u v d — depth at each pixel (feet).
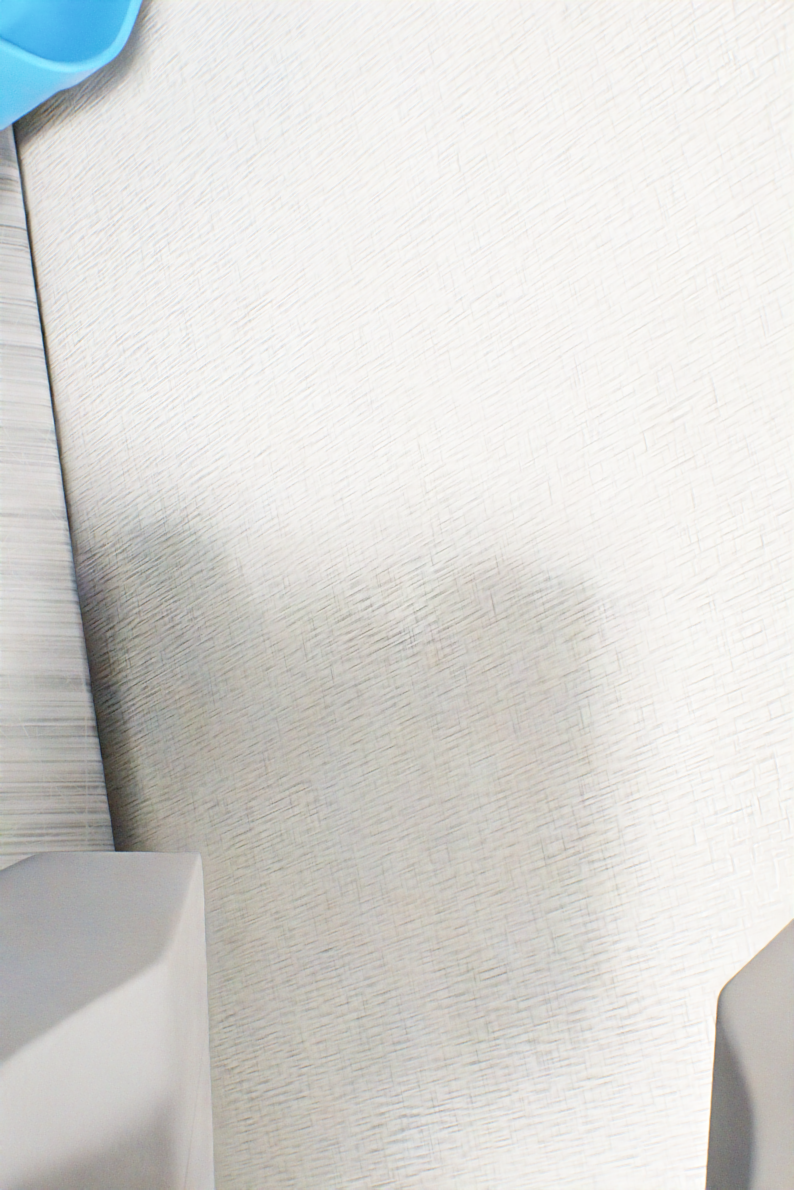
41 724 1.574
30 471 1.634
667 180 1.240
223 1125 1.532
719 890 1.194
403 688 1.400
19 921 0.507
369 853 1.420
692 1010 1.205
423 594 1.388
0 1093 0.426
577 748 1.280
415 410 1.400
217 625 1.556
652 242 1.248
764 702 1.174
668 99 1.242
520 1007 1.309
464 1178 1.341
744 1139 0.424
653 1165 1.223
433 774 1.375
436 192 1.392
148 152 1.644
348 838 1.437
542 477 1.310
